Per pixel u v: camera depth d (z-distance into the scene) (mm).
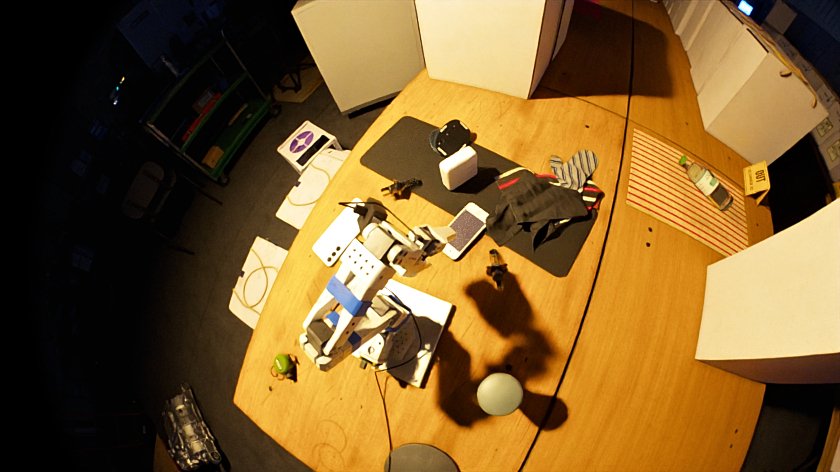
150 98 2796
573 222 571
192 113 1063
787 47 844
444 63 643
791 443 888
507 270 518
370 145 636
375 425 452
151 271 1260
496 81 657
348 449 433
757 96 444
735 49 455
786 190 1554
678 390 467
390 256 266
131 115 2777
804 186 1615
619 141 650
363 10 866
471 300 526
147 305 1169
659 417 452
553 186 569
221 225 1370
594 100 699
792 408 983
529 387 479
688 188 611
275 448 992
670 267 548
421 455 428
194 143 1685
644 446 435
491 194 588
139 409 819
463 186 593
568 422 458
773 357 264
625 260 551
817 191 1630
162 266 1276
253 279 836
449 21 497
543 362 493
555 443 446
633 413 458
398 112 671
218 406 1023
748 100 480
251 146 1575
